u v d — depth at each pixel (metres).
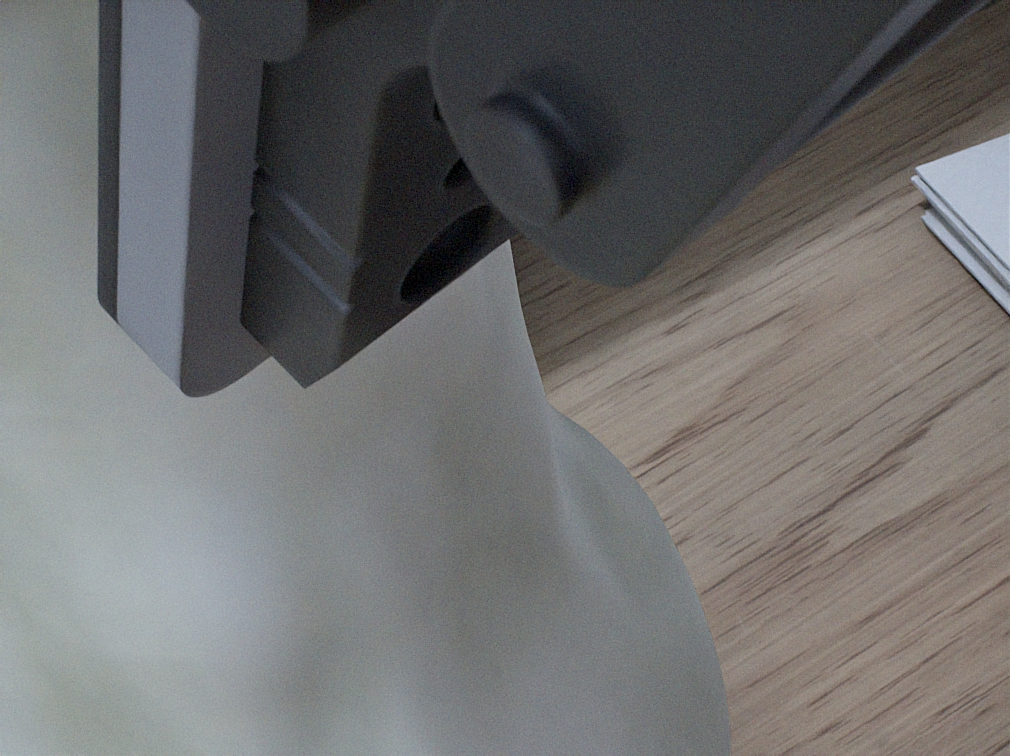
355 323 0.143
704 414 0.639
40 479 0.177
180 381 0.152
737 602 0.578
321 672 0.192
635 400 0.652
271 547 0.182
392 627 0.192
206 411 0.173
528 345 0.201
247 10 0.117
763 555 0.589
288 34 0.116
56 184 0.156
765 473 0.614
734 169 0.096
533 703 0.204
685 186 0.099
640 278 0.106
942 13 0.109
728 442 0.628
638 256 0.105
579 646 0.208
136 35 0.130
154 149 0.136
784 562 0.585
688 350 0.664
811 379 0.640
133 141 0.137
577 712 0.207
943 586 0.565
